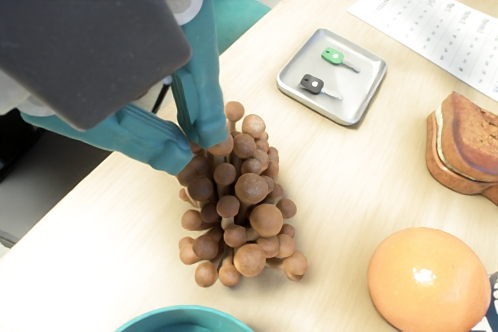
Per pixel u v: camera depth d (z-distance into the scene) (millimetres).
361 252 269
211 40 116
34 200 729
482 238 297
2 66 52
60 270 222
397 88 387
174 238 248
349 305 245
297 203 283
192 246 192
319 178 300
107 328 209
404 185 313
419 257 201
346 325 237
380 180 311
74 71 59
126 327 148
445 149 300
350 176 308
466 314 188
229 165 184
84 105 65
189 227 197
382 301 212
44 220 238
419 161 333
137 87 69
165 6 61
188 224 196
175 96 139
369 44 424
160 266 236
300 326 231
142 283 228
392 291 204
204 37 114
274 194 214
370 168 317
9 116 697
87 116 67
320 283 250
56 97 61
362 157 322
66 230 237
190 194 185
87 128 70
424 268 196
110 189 260
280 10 429
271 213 176
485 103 406
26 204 720
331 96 352
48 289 215
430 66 425
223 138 148
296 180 295
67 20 52
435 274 192
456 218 304
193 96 129
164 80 74
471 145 292
